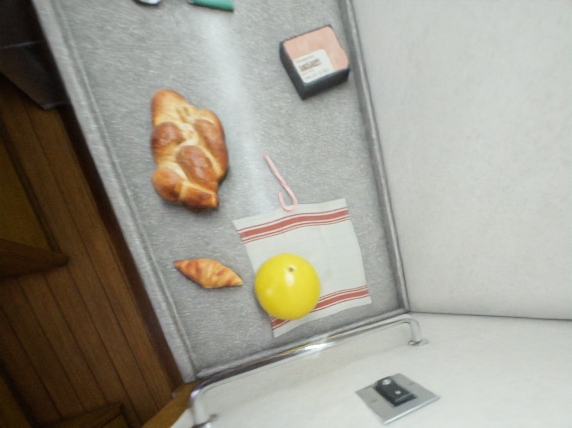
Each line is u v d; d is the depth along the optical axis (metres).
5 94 0.884
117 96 0.352
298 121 0.447
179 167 0.355
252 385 0.312
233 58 0.398
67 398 1.070
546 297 0.265
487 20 0.237
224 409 0.254
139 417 1.180
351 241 0.513
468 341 0.268
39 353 1.017
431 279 0.450
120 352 1.121
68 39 0.322
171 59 0.369
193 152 0.338
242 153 0.421
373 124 0.467
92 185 1.012
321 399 0.218
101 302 1.073
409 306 0.551
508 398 0.149
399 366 0.248
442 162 0.347
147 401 1.185
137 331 1.135
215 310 0.437
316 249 0.489
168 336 0.397
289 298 0.348
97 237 1.040
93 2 0.329
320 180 0.476
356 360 0.304
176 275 0.409
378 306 0.558
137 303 1.122
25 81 0.811
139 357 1.151
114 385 1.128
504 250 0.296
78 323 1.052
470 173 0.309
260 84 0.417
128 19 0.345
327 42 0.419
